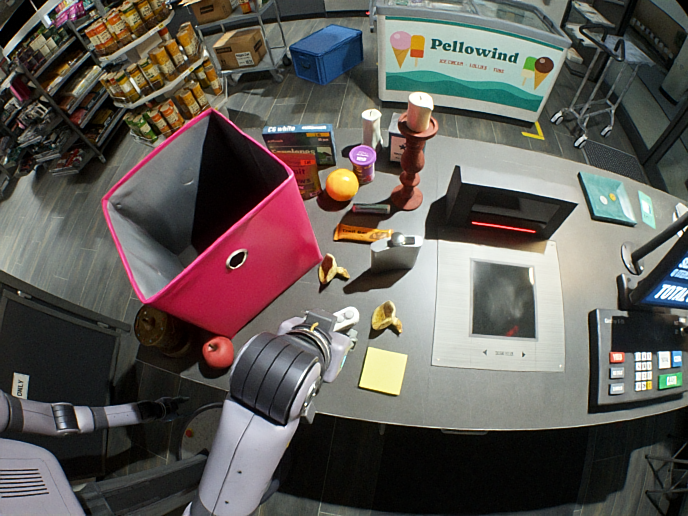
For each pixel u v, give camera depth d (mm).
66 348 1079
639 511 715
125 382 1493
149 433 1359
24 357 812
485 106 1817
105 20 1059
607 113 1926
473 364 514
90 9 2499
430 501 1095
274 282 550
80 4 1350
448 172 689
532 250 584
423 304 573
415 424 487
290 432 228
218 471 216
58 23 1378
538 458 1081
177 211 583
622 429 1011
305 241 524
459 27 1314
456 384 505
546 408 454
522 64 1399
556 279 551
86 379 1188
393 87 1869
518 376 490
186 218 615
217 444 224
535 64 1359
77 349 1152
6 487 167
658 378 379
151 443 1334
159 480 708
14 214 2516
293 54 2183
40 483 241
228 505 212
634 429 983
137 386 1477
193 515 220
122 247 390
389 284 598
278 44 2774
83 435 1083
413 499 1112
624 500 805
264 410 218
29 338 856
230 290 457
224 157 579
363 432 1281
